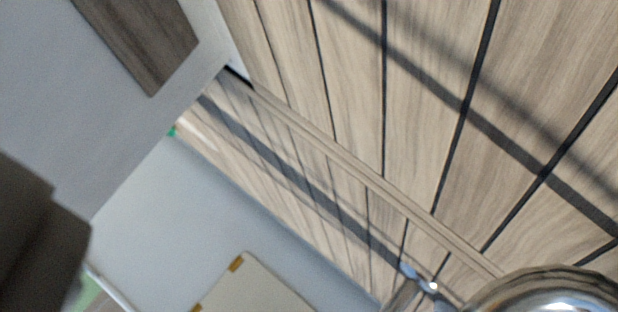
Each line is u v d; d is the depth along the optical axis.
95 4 0.553
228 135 1.279
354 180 0.801
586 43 0.259
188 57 0.720
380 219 0.876
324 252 1.783
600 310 0.359
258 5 0.537
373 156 0.652
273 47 0.601
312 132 0.759
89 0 0.544
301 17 0.488
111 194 0.785
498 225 0.534
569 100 0.303
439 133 0.470
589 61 0.267
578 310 0.367
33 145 0.619
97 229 2.221
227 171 1.892
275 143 0.989
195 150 2.084
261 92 0.782
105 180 0.754
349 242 1.272
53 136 0.632
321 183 0.982
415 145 0.530
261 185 1.566
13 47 0.523
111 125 0.693
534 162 0.388
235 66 0.804
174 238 2.137
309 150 0.853
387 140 0.575
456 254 0.720
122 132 0.717
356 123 0.605
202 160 2.177
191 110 1.370
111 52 0.617
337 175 0.850
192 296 2.072
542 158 0.375
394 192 0.705
